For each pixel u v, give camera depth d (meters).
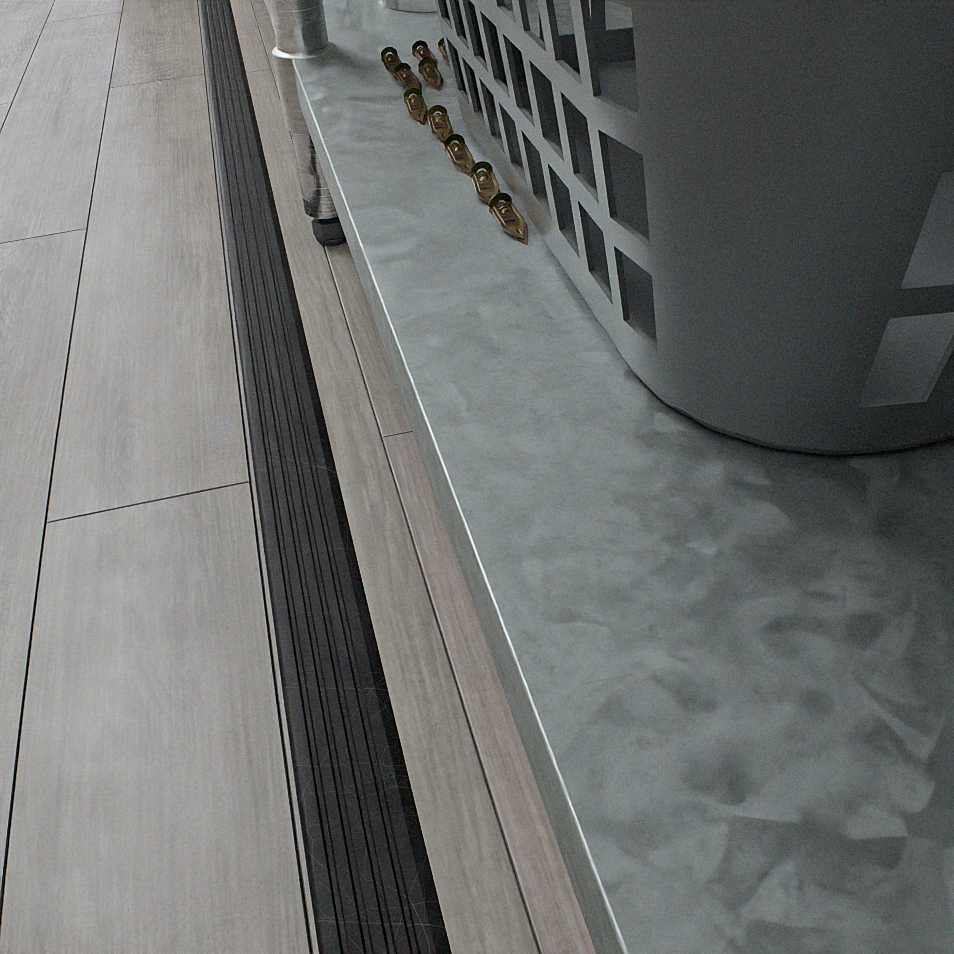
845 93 0.224
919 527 0.298
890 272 0.261
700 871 0.216
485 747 0.436
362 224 0.483
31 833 0.571
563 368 0.375
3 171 1.411
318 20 0.705
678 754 0.240
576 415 0.351
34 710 0.643
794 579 0.284
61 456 0.860
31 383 0.956
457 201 0.499
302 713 0.452
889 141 0.231
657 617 0.275
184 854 0.558
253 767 0.602
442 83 0.644
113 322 1.042
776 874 0.214
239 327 0.729
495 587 0.287
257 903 0.533
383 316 0.423
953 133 0.225
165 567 0.744
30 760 0.612
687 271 0.294
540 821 0.406
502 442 0.341
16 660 0.678
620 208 0.475
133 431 0.884
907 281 0.409
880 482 0.315
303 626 0.494
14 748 0.619
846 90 0.224
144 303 1.071
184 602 0.715
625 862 0.219
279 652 0.483
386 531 0.549
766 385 0.307
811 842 0.220
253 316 0.740
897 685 0.253
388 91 0.642
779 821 0.224
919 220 0.246
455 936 0.369
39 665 0.673
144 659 0.674
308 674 0.470
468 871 0.390
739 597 0.280
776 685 0.255
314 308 0.749
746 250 0.273
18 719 0.637
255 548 0.756
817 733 0.243
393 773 0.425
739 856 0.218
